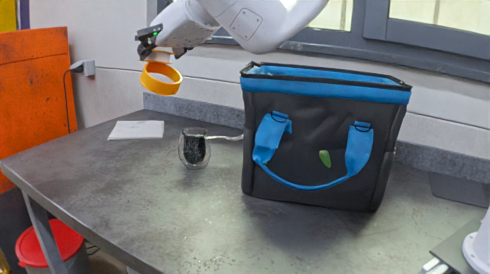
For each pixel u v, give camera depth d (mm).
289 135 545
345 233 504
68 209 519
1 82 1012
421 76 715
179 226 509
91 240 489
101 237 463
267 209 574
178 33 459
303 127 534
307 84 506
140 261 423
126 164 720
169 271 405
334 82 496
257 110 543
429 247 455
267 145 524
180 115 1113
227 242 477
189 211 554
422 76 713
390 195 629
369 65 775
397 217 547
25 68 1104
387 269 414
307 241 485
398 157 785
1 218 1092
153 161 746
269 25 323
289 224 530
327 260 440
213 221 529
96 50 1281
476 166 678
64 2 1311
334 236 497
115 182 634
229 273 411
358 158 492
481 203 577
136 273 959
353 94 491
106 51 1249
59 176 634
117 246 445
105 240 459
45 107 1242
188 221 524
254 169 586
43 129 1253
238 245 471
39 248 1048
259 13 315
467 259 366
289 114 532
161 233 486
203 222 525
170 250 449
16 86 1082
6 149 1088
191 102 1070
